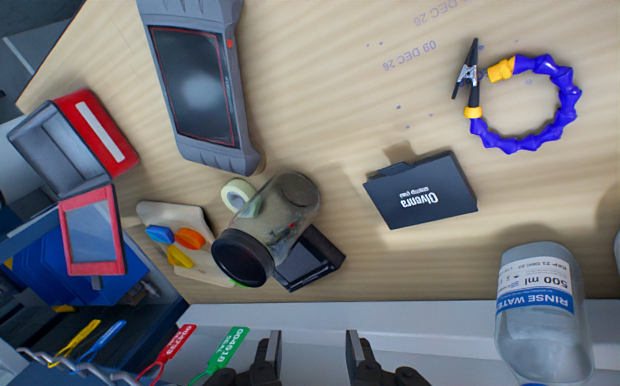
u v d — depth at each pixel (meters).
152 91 0.512
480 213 0.395
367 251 0.509
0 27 0.797
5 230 2.828
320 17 0.348
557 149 0.324
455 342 0.443
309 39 0.366
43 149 0.692
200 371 0.710
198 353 0.766
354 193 0.458
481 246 0.420
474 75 0.306
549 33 0.278
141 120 0.561
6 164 1.679
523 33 0.285
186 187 0.612
